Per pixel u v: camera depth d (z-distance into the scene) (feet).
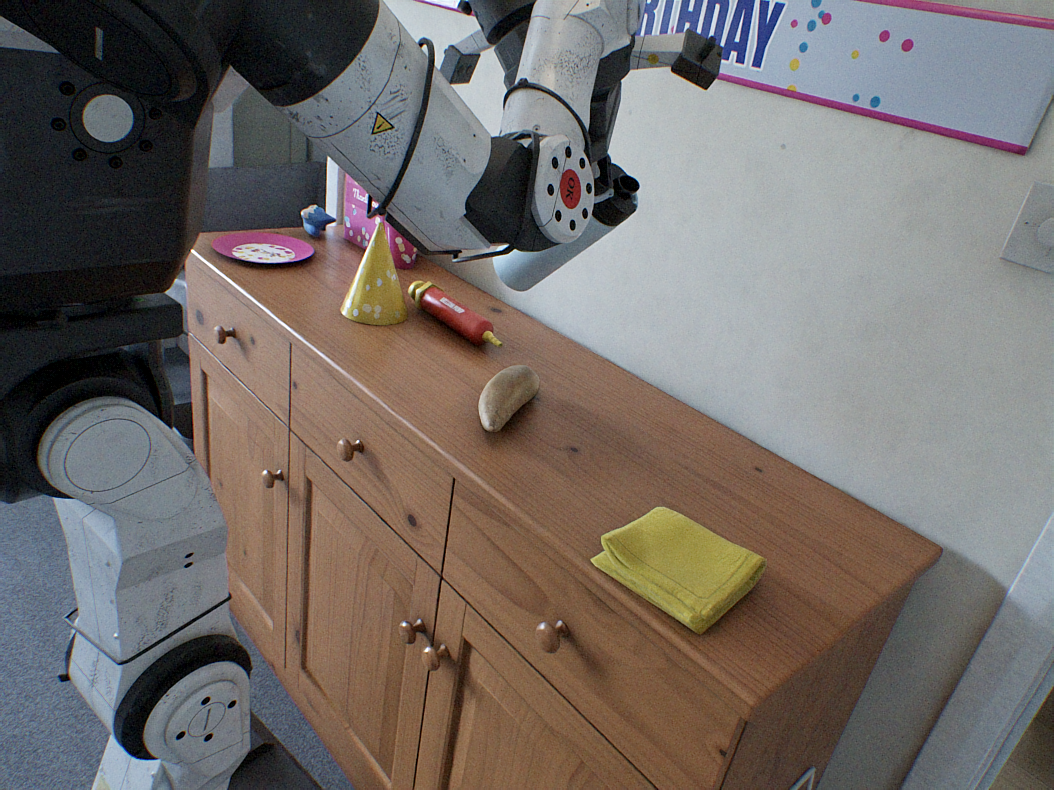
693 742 2.485
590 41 2.084
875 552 2.983
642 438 3.494
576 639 2.818
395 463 3.525
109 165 1.670
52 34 1.209
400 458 3.483
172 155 1.757
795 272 3.404
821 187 3.243
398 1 5.067
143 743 2.646
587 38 2.076
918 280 3.035
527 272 3.431
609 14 2.078
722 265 3.669
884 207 3.074
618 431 3.517
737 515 3.056
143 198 1.766
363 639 4.162
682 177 3.734
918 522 3.230
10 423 1.916
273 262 4.638
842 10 3.010
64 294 1.800
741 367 3.706
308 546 4.503
